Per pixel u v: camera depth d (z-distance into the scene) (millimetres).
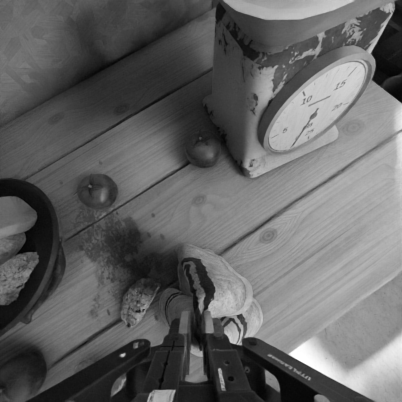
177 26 515
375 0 116
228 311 168
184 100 436
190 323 141
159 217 366
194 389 76
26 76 431
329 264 314
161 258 344
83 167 413
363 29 205
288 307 303
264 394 96
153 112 435
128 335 314
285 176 364
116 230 365
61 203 394
